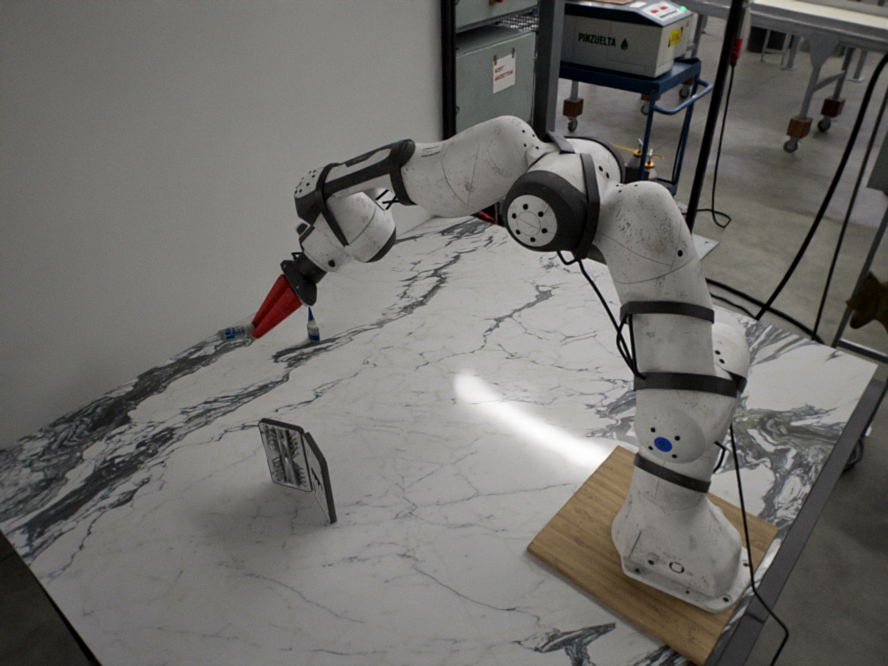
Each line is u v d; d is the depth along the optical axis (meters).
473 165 0.892
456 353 1.568
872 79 1.962
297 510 1.209
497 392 1.455
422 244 1.992
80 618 1.047
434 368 1.525
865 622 1.950
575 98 5.070
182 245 1.485
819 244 3.738
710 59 6.831
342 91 1.662
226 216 1.543
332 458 1.309
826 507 2.286
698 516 1.025
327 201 1.055
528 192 0.807
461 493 1.233
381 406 1.426
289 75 1.528
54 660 1.908
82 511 1.216
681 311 0.830
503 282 1.813
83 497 1.242
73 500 1.237
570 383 1.474
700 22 5.446
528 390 1.458
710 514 1.041
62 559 1.134
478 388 1.467
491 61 2.704
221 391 1.476
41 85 1.156
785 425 1.356
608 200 0.831
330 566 1.114
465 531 1.165
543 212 0.804
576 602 1.053
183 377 1.517
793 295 3.333
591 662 0.975
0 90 1.112
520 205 0.817
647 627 1.005
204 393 1.471
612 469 1.256
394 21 1.703
